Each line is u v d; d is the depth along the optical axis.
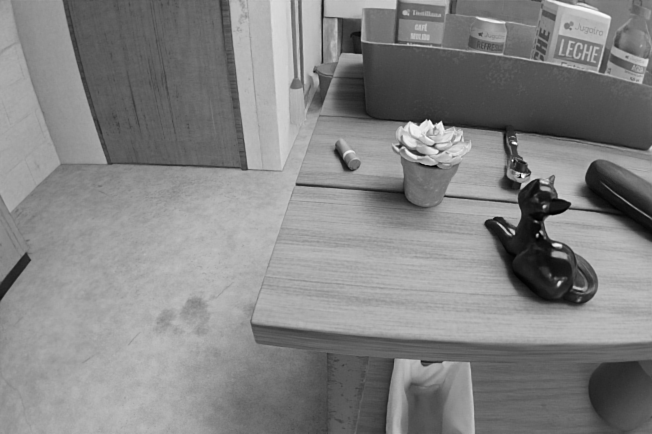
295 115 1.962
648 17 0.401
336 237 0.327
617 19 2.309
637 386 0.626
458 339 0.247
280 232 0.332
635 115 0.441
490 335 0.248
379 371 0.882
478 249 0.315
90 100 1.742
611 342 0.235
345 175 0.402
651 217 0.311
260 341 0.274
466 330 0.252
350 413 0.430
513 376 0.851
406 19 0.587
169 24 1.462
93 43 1.532
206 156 1.899
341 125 0.496
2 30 1.382
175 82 1.643
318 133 0.478
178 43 1.518
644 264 0.294
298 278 0.291
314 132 0.480
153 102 1.721
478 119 0.491
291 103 1.917
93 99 1.737
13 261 1.248
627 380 0.653
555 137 0.493
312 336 0.261
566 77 0.425
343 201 0.367
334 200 0.368
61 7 1.411
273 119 1.724
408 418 0.774
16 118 1.629
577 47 0.456
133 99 1.719
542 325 0.251
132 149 1.920
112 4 1.405
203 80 1.626
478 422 0.767
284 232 0.332
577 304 0.264
